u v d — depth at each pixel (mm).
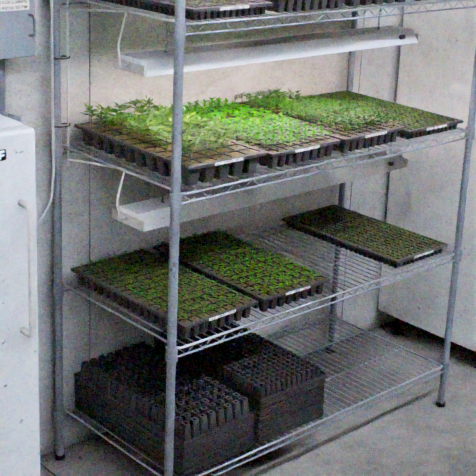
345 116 3395
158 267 3367
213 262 3433
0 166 2429
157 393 3267
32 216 2462
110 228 3455
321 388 3455
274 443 3648
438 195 4195
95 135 3153
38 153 3196
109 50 3278
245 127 3195
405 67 4204
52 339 3407
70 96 3223
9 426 2630
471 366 4278
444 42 4048
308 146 3129
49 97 3173
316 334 4316
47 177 3240
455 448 3676
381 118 3371
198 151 2986
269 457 3563
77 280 3371
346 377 4135
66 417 3527
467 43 3973
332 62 3977
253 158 3001
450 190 4148
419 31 4124
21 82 3096
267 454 3580
